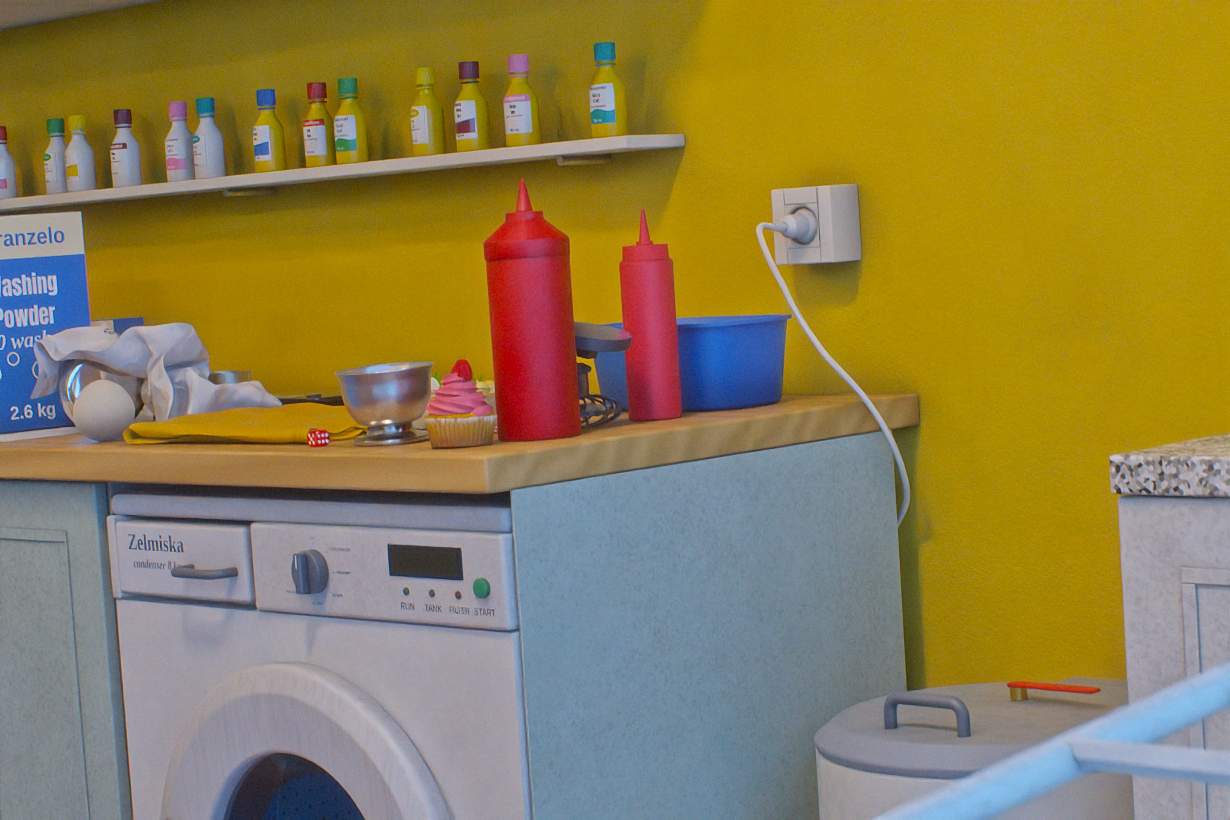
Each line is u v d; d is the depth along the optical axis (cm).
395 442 244.6
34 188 378.5
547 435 238.9
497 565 229.3
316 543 246.4
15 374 301.7
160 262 359.1
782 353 267.1
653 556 241.5
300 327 339.4
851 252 272.7
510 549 229.3
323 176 318.5
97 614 272.8
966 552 268.3
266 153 330.3
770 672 253.5
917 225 268.7
